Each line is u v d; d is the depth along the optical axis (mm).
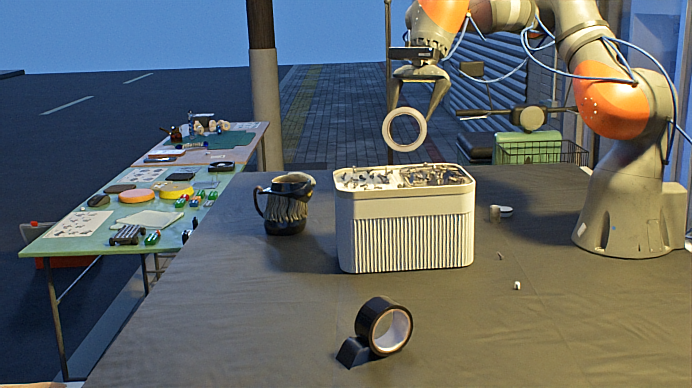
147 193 2829
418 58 1569
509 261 1630
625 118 1543
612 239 1629
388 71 2428
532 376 1137
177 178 3119
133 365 1217
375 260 1577
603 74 1585
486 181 2338
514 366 1169
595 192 1667
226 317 1391
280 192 1829
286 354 1236
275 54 5736
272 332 1321
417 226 1563
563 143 4347
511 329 1299
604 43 1660
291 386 1133
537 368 1160
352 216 1545
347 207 1542
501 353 1213
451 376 1145
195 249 1785
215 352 1252
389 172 1693
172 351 1261
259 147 5896
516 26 1775
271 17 5642
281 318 1378
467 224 1576
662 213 1642
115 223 2530
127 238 2276
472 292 1467
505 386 1111
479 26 1745
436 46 1610
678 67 3054
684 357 1179
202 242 1836
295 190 1829
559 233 1808
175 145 3896
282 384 1139
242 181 2453
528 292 1457
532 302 1409
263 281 1564
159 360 1231
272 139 5869
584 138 4310
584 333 1274
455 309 1390
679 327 1283
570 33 1716
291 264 1660
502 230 1846
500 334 1281
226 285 1549
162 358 1238
